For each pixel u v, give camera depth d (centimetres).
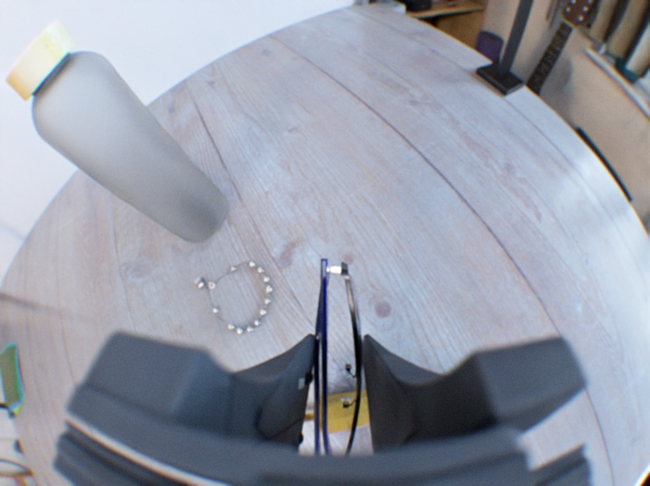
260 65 35.8
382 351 9.7
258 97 32.5
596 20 27.0
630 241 17.7
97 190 32.6
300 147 27.9
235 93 33.8
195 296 23.6
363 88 30.3
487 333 18.7
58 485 13.8
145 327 23.2
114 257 27.0
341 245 23.4
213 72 37.7
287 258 23.7
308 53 35.2
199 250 25.3
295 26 40.2
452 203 23.2
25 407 20.1
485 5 68.6
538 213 21.4
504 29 74.4
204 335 22.1
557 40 41.7
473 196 23.2
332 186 25.6
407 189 24.4
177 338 22.3
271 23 38.6
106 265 26.9
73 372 22.1
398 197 24.2
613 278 17.1
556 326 17.4
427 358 19.0
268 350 21.0
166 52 32.4
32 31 11.3
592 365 14.8
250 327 21.3
